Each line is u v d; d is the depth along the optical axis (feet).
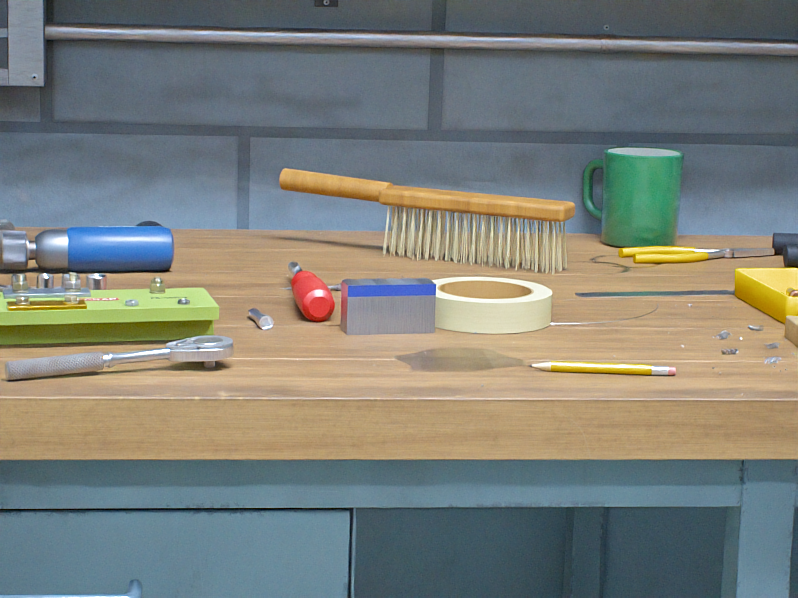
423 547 6.981
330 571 4.649
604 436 4.511
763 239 6.753
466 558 7.007
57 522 4.556
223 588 4.630
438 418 4.461
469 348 4.959
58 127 6.556
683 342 5.101
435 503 4.616
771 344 5.052
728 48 6.659
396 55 6.620
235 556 4.617
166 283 5.676
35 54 6.318
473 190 6.741
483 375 4.678
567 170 6.761
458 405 4.460
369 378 4.615
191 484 4.545
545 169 6.752
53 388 4.435
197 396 4.402
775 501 4.690
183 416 4.399
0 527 4.544
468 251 6.354
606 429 4.508
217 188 6.645
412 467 4.592
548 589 7.063
